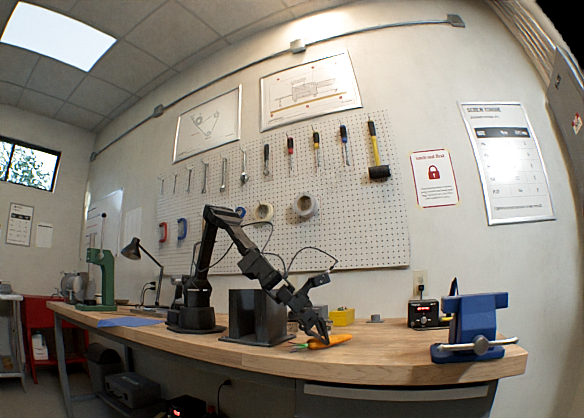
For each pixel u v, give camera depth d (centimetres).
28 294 235.1
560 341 55.7
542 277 69.9
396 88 118.2
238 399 153.2
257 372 68.6
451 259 100.6
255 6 148.4
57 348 155.1
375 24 123.7
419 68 109.7
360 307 122.5
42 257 255.0
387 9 117.8
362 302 122.3
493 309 33.4
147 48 185.0
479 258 92.5
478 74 88.3
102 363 199.6
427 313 79.5
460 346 33.6
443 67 101.1
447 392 39.7
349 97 133.1
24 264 234.0
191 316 93.0
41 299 212.3
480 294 37.8
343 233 128.5
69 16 118.2
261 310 74.9
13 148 217.8
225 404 158.0
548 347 61.0
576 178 49.1
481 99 89.6
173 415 138.3
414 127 113.0
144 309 146.6
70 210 289.4
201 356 72.2
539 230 72.5
